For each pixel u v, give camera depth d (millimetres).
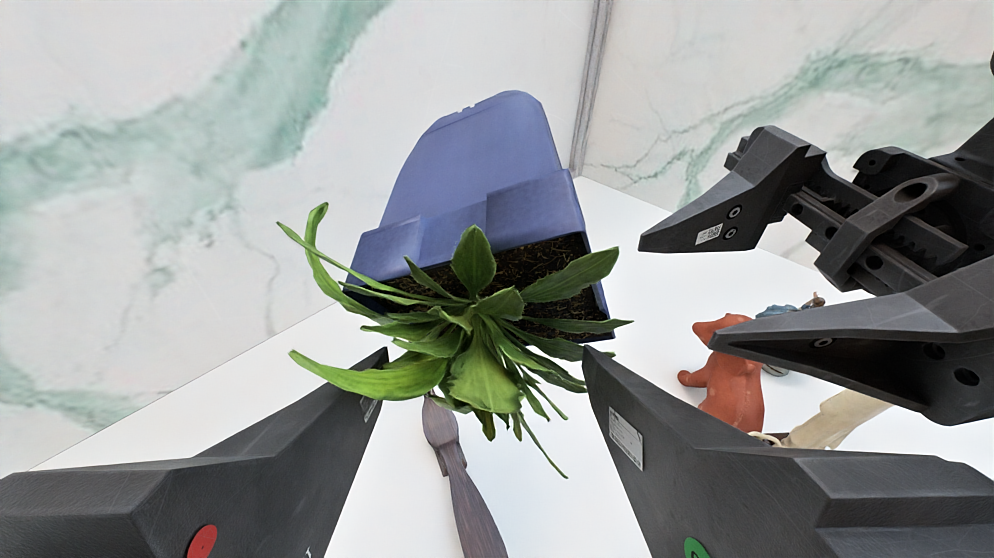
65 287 383
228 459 61
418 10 493
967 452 445
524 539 386
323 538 84
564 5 675
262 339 585
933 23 461
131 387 481
